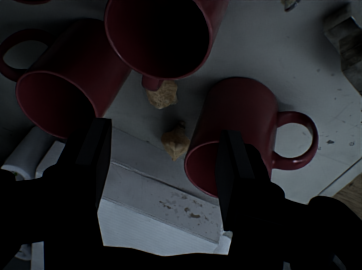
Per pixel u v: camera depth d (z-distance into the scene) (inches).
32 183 4.65
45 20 16.62
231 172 5.22
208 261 3.71
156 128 19.28
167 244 18.62
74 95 17.02
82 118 16.15
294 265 4.86
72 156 5.26
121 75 15.70
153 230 18.10
